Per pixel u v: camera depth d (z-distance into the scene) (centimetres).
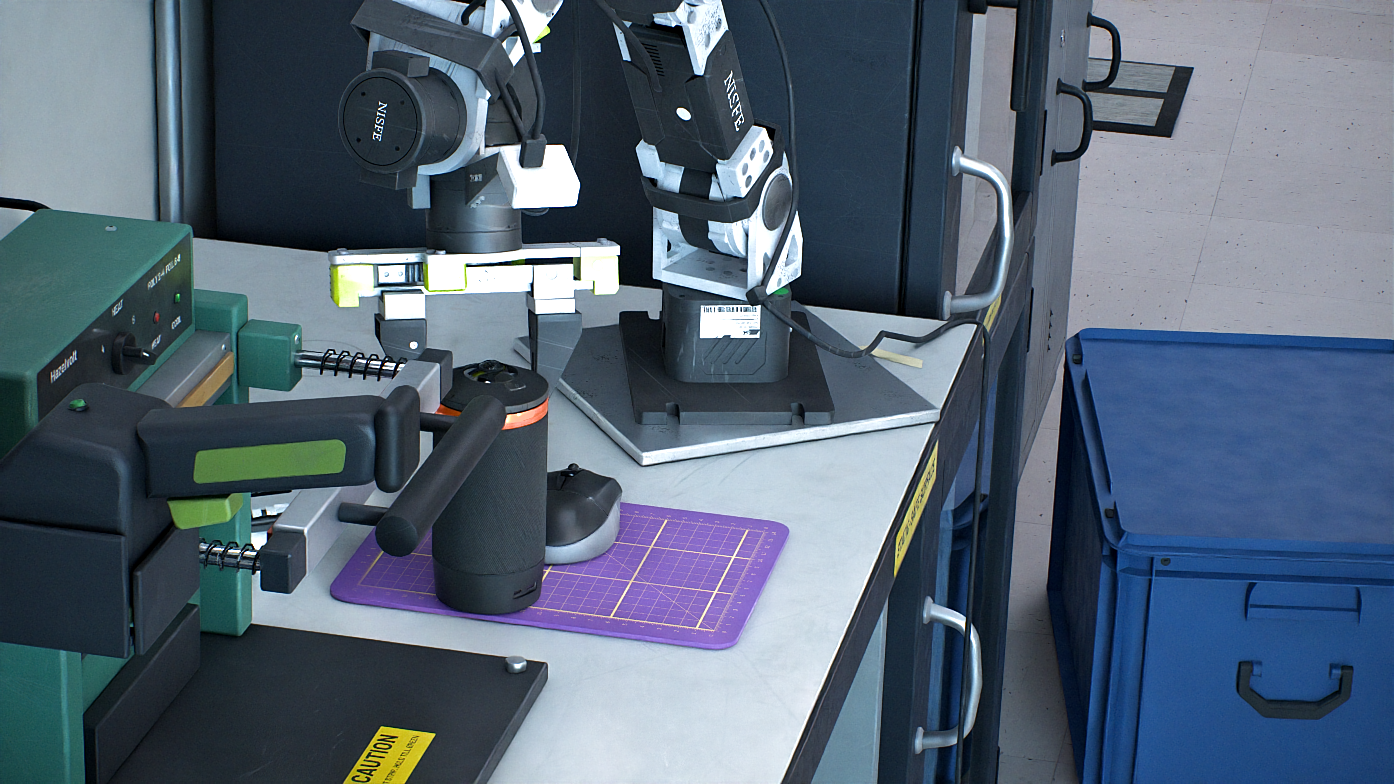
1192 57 625.5
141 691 186.4
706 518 217.9
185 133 269.7
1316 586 359.4
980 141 313.2
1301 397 395.8
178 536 156.1
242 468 151.2
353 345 243.2
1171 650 362.4
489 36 195.6
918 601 266.6
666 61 221.3
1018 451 323.7
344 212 265.2
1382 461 379.9
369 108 195.7
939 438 233.9
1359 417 391.0
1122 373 400.7
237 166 265.8
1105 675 367.1
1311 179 565.9
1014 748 385.4
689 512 218.7
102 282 181.5
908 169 254.9
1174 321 505.9
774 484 223.9
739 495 222.1
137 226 189.3
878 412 232.8
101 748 181.4
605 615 205.0
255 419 151.0
